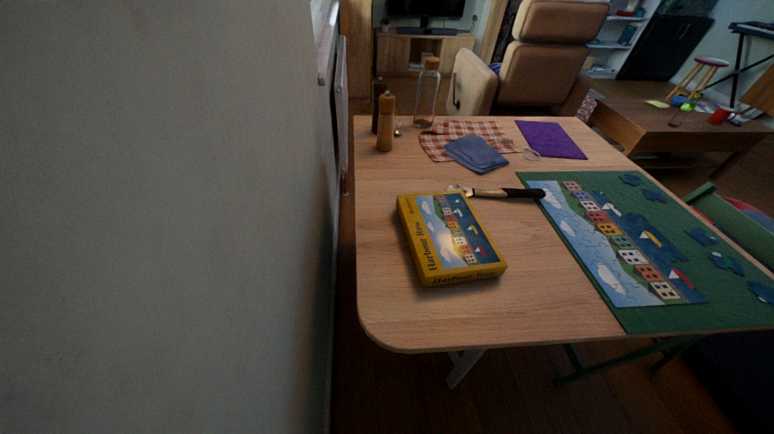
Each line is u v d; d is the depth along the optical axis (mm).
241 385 314
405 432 999
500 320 508
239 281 317
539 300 540
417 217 622
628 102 2166
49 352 122
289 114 580
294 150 617
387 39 3259
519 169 854
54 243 126
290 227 561
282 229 502
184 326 216
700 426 1051
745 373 1001
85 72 142
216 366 262
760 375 964
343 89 1571
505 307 526
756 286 578
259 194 389
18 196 113
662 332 506
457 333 487
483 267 534
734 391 1030
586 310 529
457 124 1048
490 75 1922
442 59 3459
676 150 1985
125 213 164
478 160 867
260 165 397
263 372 385
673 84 3846
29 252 116
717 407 1098
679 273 594
